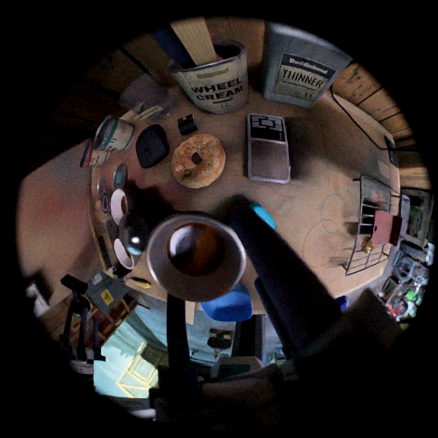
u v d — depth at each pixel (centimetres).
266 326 140.0
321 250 20.1
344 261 19.6
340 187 16.5
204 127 18.0
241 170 19.3
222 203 21.0
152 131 16.0
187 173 17.8
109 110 12.7
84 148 13.3
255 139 16.1
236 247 9.2
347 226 17.8
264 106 15.1
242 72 6.6
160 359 231.6
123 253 23.5
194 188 21.1
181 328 6.9
